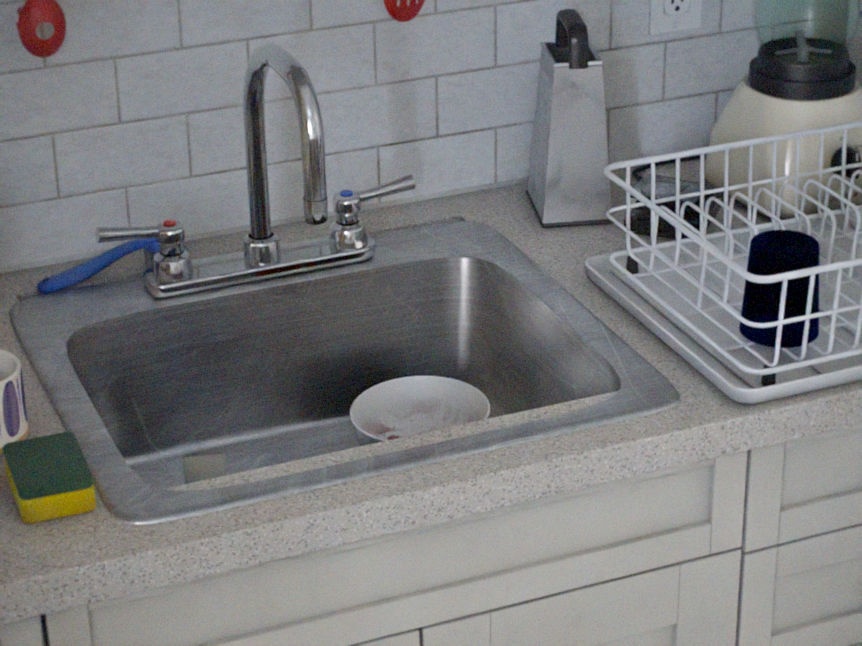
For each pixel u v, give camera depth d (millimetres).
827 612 2085
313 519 1712
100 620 1739
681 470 1918
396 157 2313
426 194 2348
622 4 2347
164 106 2175
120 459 1796
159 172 2205
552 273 2152
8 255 2175
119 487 1751
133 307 2084
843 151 2198
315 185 1919
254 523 1699
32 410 1889
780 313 1853
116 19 2114
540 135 2276
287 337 2155
